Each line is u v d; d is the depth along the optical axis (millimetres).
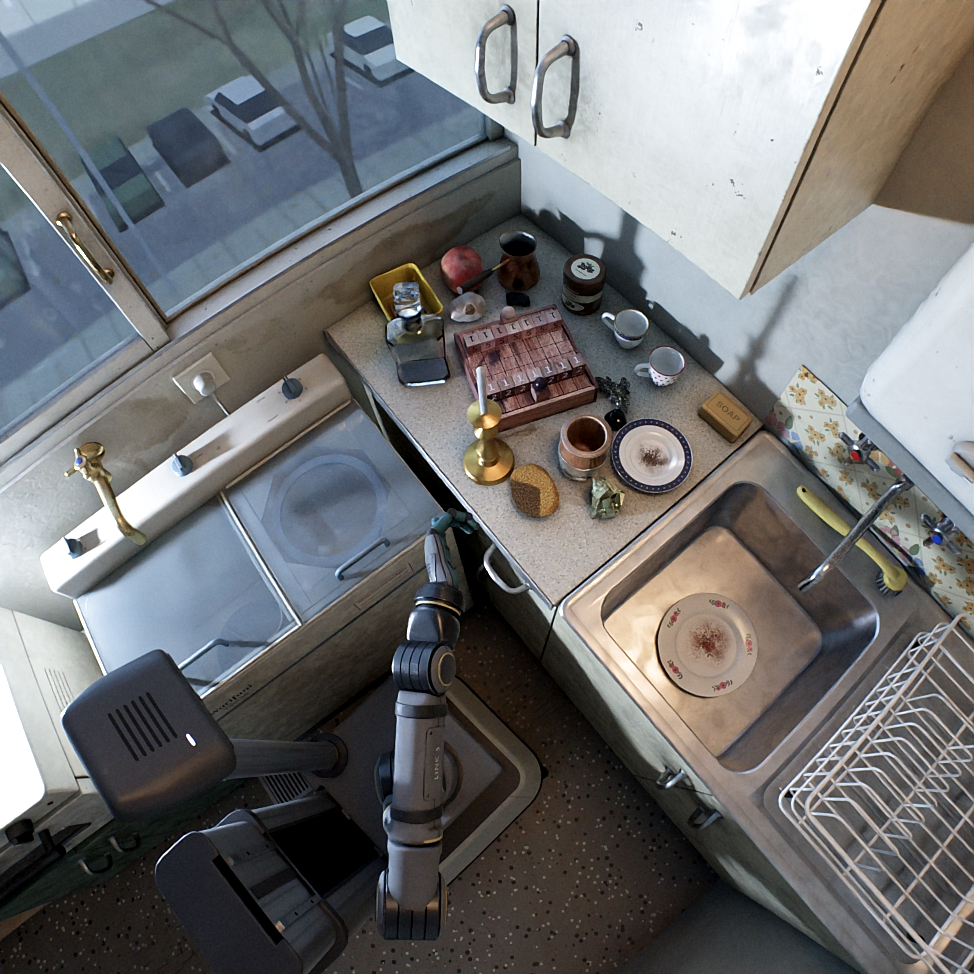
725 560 1096
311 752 935
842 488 929
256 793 1566
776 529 995
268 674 1043
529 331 1040
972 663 821
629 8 419
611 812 1513
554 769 1571
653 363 1056
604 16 443
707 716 981
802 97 356
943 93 474
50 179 624
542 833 1500
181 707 497
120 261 814
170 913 1423
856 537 709
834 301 734
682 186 506
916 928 683
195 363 984
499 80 613
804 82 348
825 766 785
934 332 455
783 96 367
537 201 1183
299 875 694
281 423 1080
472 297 1094
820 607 998
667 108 459
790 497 958
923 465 553
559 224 1173
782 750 795
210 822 1531
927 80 428
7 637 965
